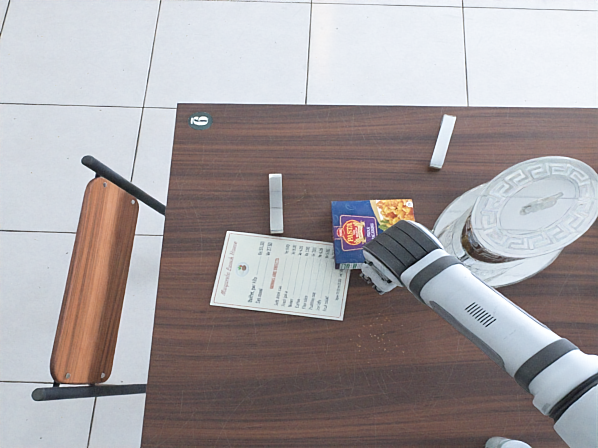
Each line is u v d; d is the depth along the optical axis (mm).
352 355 903
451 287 558
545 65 1951
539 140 1029
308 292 934
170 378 891
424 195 993
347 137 1031
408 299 933
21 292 1687
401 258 600
